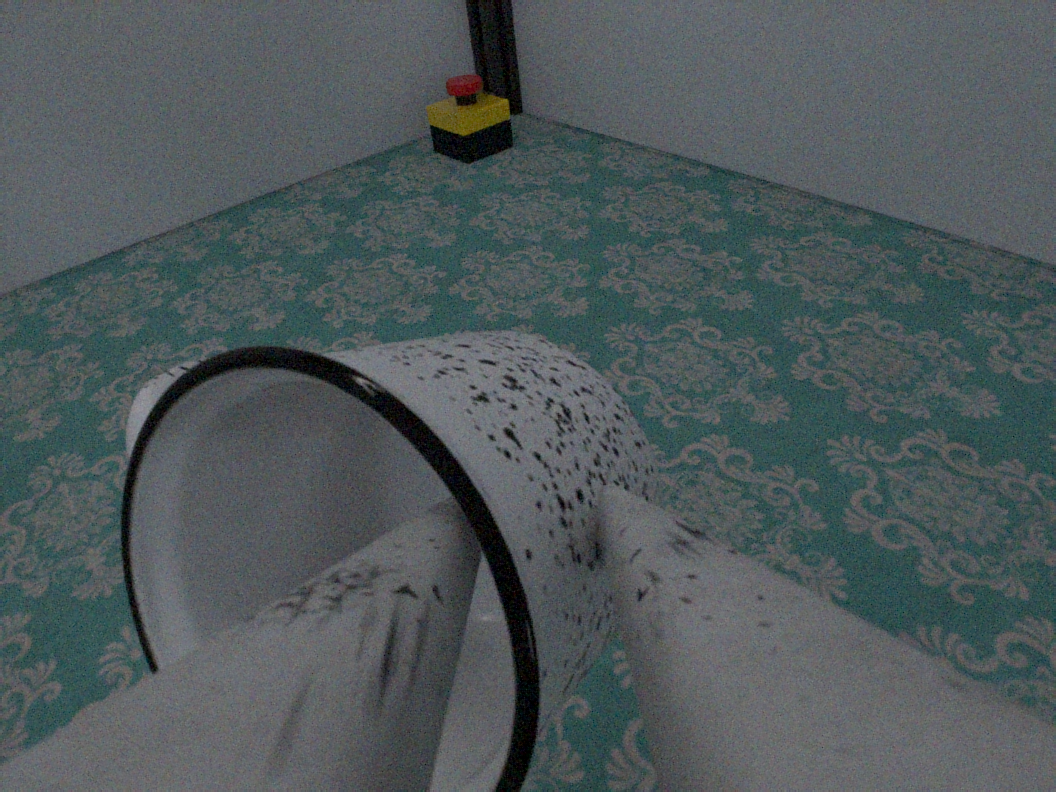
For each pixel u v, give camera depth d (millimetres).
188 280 618
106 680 315
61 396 496
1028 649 287
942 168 539
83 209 647
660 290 532
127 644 330
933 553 329
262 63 697
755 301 509
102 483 420
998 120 494
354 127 793
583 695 291
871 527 344
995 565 320
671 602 67
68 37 583
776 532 347
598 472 131
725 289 525
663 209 640
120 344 544
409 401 105
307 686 50
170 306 584
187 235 695
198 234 694
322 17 717
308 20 709
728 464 386
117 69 617
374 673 54
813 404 418
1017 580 313
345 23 735
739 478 377
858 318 481
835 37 553
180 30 637
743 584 69
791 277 530
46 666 323
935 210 559
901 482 364
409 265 601
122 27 606
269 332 537
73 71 596
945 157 534
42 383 511
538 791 263
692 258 566
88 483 421
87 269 656
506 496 104
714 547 82
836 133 592
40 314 596
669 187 677
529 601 95
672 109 713
